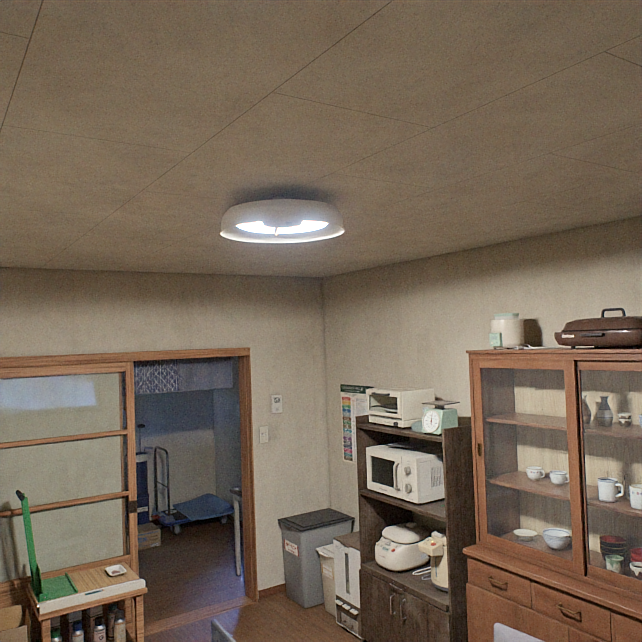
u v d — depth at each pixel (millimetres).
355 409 4654
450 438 3246
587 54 1135
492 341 3130
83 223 2513
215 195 2116
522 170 1930
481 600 3035
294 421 4825
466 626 3249
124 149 1588
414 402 3633
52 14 936
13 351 3750
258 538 4607
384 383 4360
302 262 4017
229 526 6421
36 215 2333
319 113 1383
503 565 2909
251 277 4673
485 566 3033
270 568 4651
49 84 1183
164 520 6174
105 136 1485
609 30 1047
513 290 3391
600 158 1826
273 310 4766
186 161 1711
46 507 3773
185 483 6762
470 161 1809
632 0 954
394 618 3558
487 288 3548
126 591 3532
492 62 1154
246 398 4604
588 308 3008
